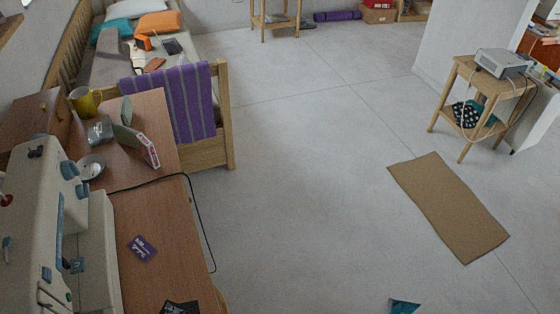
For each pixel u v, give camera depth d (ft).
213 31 10.640
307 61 9.290
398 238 5.214
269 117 7.368
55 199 1.645
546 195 5.889
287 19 10.152
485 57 5.348
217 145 5.638
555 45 8.086
